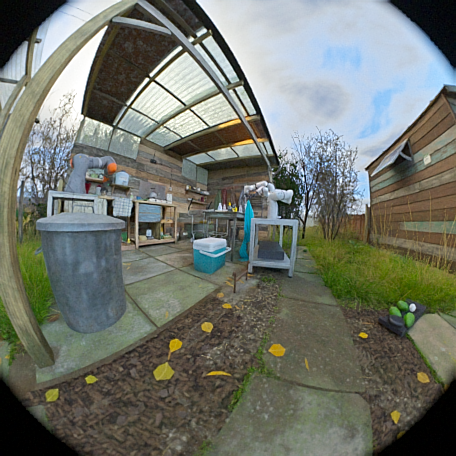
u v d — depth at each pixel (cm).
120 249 57.7
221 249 142.1
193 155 304.5
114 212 150.3
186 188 344.5
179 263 148.1
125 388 17.4
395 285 56.6
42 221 23.0
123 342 35.4
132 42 40.7
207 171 436.5
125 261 130.8
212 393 23.2
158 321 54.2
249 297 85.2
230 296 85.9
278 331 51.9
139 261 138.5
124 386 17.9
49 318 24.5
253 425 12.4
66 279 28.9
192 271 128.2
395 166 112.0
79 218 34.6
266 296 86.4
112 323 42.6
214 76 85.1
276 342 45.1
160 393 19.9
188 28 39.8
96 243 40.0
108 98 101.9
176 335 47.5
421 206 69.2
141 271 112.3
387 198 143.6
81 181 80.7
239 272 132.9
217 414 16.2
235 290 90.9
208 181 431.5
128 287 80.0
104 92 89.6
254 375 29.9
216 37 50.5
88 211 123.6
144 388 20.0
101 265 42.0
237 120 168.1
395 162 109.8
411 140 64.9
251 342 46.3
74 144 113.8
